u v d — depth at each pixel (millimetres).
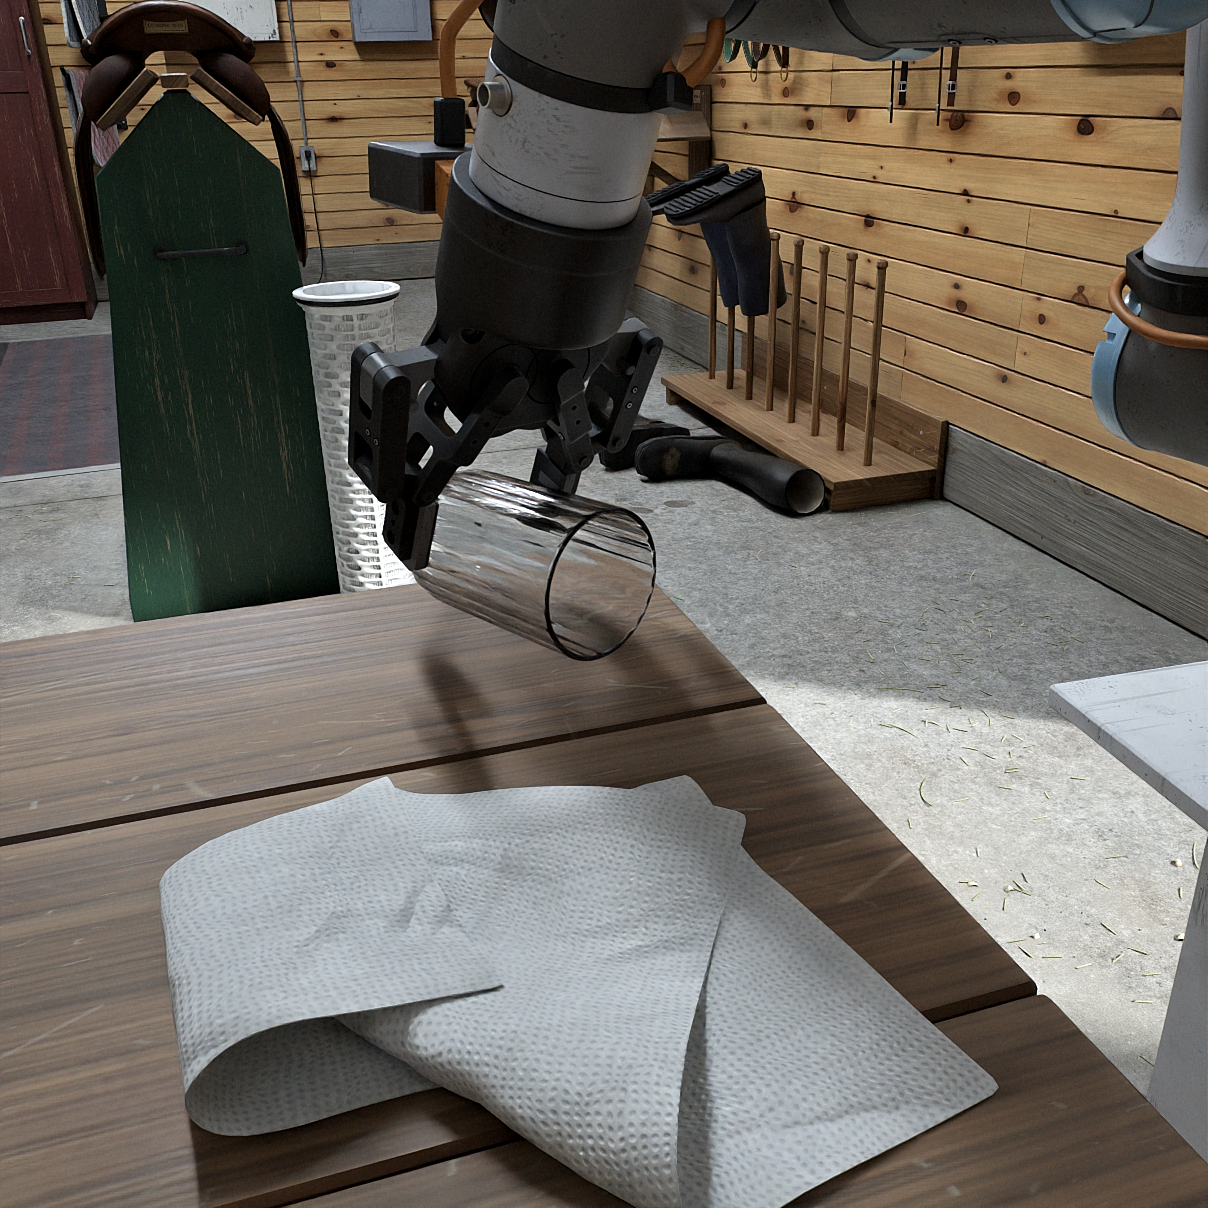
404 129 5933
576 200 404
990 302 2616
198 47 2136
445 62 471
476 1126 279
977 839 1635
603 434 531
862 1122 276
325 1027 306
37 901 359
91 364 4515
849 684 2053
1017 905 1505
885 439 3079
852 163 3074
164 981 326
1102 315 2292
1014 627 2245
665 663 494
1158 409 566
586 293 423
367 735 445
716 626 2278
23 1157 273
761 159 3562
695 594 2419
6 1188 266
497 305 424
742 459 2965
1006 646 2173
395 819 366
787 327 3565
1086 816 1679
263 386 2249
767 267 3302
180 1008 286
